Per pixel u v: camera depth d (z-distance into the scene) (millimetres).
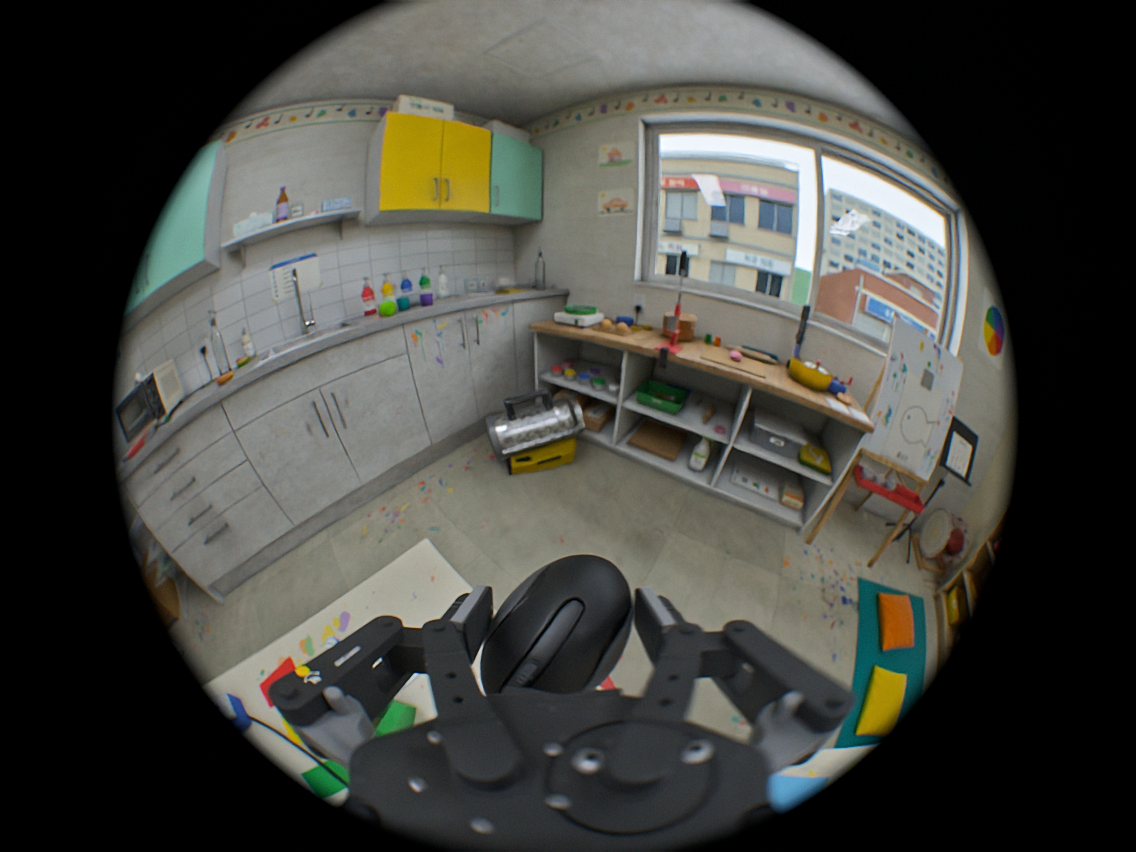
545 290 1608
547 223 1642
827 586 655
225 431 426
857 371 835
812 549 850
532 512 1186
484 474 1394
